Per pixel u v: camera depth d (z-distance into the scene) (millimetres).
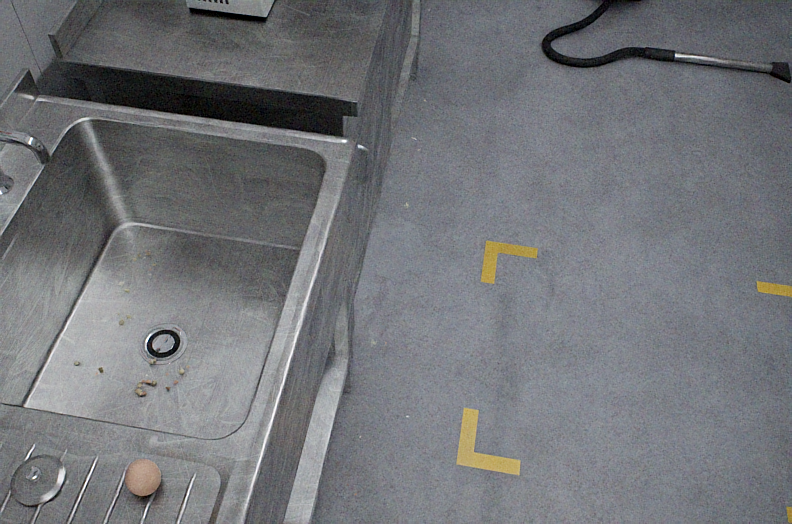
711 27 3135
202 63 1535
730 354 2210
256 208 1552
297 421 1283
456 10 3163
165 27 1601
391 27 2050
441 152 2670
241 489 1018
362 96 1527
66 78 1710
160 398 1406
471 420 2067
